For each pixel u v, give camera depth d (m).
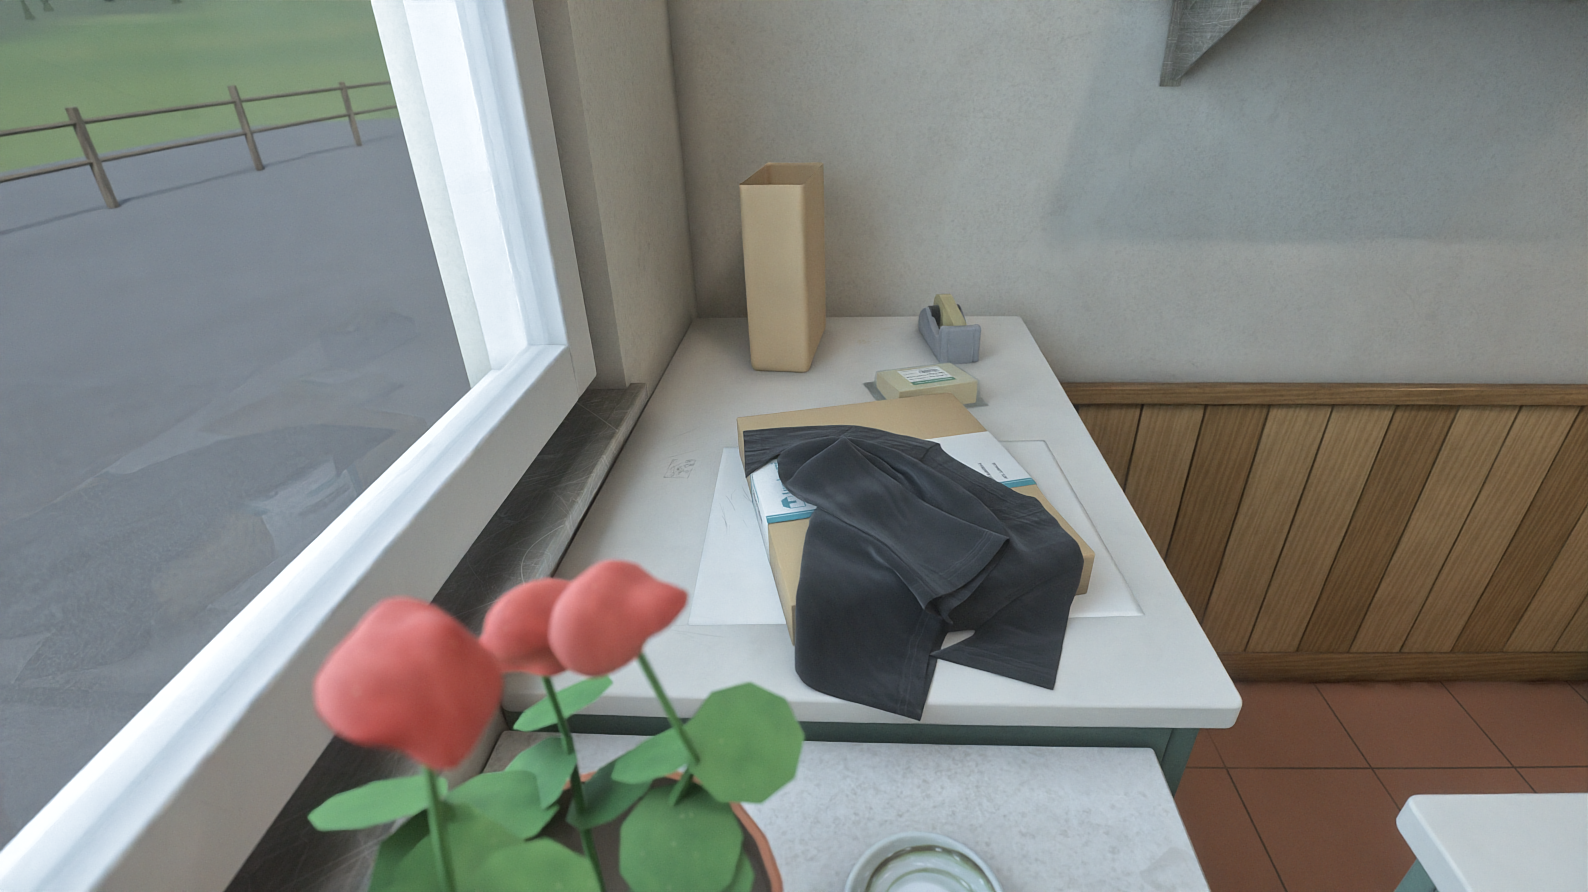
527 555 0.614
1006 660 0.562
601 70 0.798
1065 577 0.597
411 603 0.192
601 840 0.364
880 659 0.562
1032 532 0.628
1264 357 1.301
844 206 1.215
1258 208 1.177
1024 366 1.053
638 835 0.276
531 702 0.556
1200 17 0.988
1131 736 0.545
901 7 1.069
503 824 0.281
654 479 0.811
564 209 0.750
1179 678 0.543
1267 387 1.303
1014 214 1.206
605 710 0.556
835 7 1.074
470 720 0.181
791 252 0.968
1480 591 1.514
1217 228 1.197
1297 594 1.542
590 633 0.219
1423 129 1.103
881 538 0.596
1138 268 1.237
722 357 1.112
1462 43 1.042
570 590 0.224
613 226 0.845
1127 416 1.360
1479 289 1.217
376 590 0.451
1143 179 1.167
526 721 0.324
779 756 0.286
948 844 0.454
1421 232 1.178
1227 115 1.113
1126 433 1.378
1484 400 1.286
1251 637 1.608
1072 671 0.553
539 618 0.249
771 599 0.634
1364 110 1.096
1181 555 1.509
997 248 1.235
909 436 0.776
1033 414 0.922
